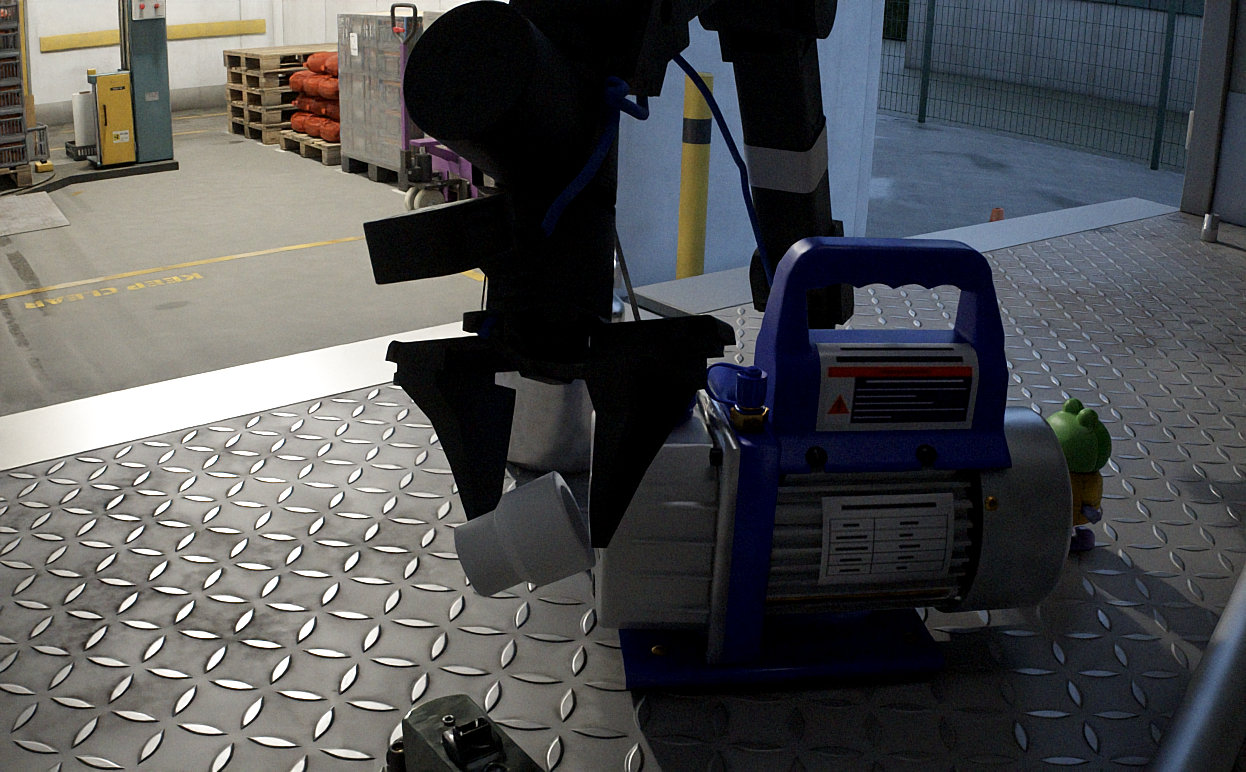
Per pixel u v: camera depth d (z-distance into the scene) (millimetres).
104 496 736
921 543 542
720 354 441
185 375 3690
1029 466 553
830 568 541
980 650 597
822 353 540
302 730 516
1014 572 553
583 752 512
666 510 529
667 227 4758
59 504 721
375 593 639
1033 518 546
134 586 629
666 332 453
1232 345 1152
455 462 486
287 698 539
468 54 421
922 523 541
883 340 554
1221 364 1087
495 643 597
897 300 1262
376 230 407
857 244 532
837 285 874
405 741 423
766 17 693
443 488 774
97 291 4633
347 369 993
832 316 905
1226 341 1166
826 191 837
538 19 452
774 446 516
